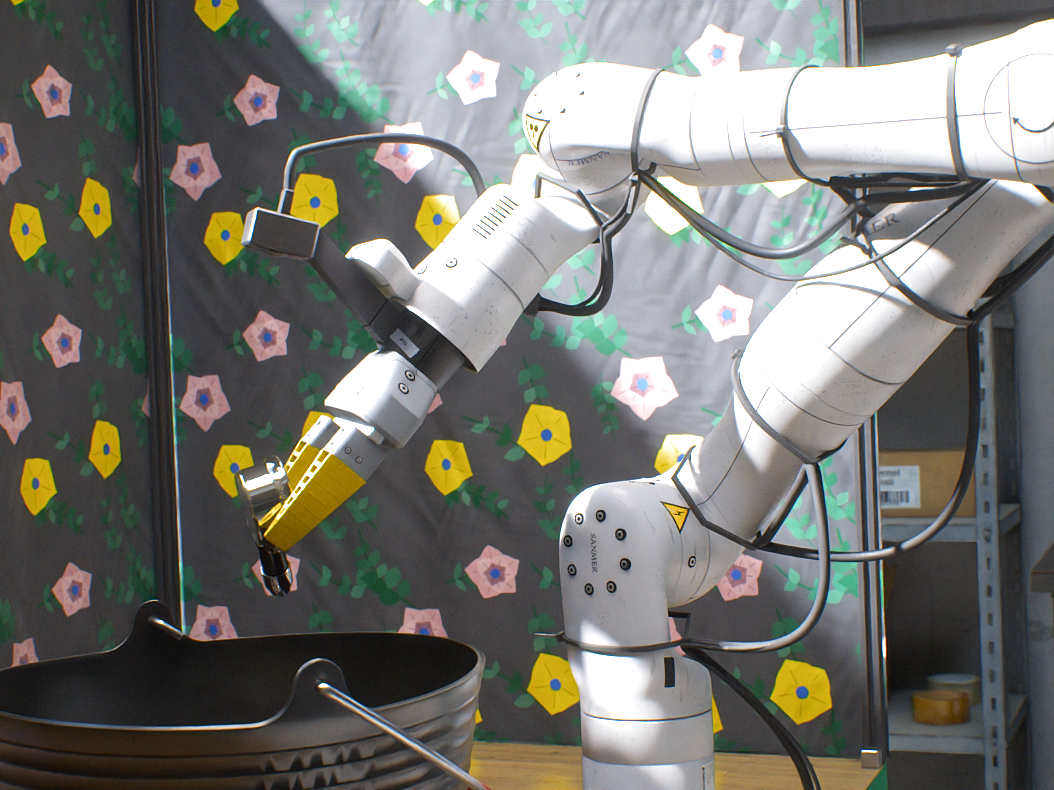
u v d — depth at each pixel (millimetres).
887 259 1050
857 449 1750
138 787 949
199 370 2064
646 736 1168
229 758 946
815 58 1783
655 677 1161
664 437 1851
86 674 1217
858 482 1751
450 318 1098
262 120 2015
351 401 1081
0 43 1833
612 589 1167
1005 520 3196
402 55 1957
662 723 1168
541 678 1912
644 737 1168
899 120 990
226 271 2042
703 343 1837
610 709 1176
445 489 1945
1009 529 3250
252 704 1261
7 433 1819
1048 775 3484
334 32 1981
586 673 1191
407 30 1953
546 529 1904
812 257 1790
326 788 968
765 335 1097
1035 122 942
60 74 1923
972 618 3531
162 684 1249
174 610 2051
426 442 1960
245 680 1265
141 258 2063
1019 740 3503
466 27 1919
